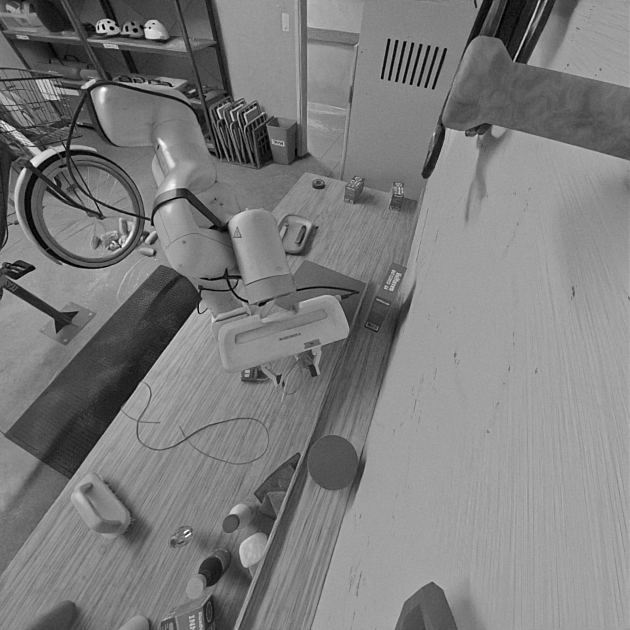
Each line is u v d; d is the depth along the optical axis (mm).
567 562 59
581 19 142
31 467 1263
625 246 73
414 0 746
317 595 299
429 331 267
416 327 335
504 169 197
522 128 74
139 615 433
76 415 1415
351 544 257
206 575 399
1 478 1225
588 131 67
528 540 71
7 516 1145
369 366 469
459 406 146
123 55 2740
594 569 53
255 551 483
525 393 96
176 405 648
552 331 93
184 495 545
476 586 83
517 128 75
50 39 2446
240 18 2182
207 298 626
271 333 374
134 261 2076
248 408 656
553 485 70
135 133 360
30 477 1239
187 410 643
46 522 499
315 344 383
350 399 436
